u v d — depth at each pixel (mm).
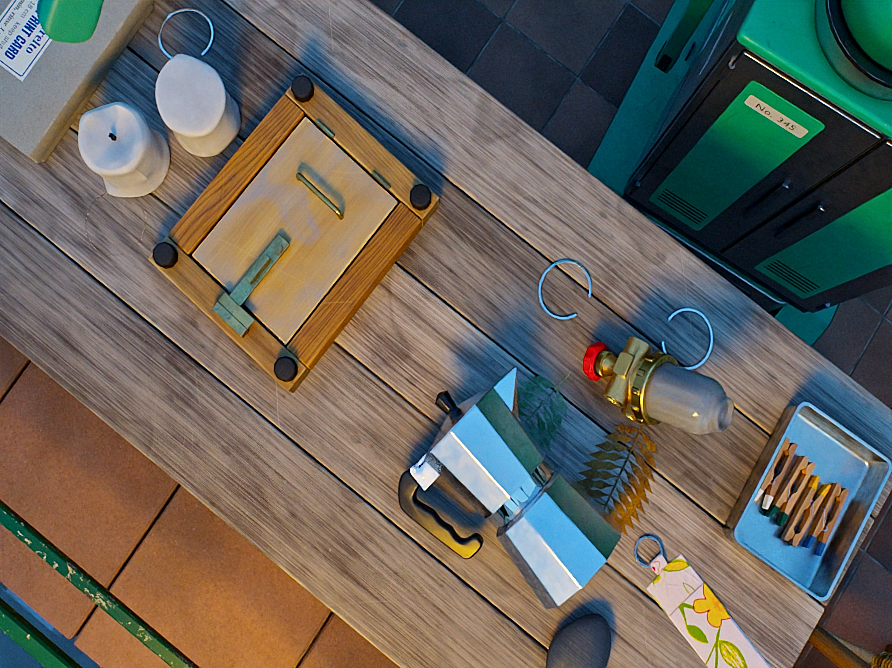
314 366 834
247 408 826
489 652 806
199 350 831
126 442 1003
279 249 810
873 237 1044
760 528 830
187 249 813
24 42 823
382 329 841
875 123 853
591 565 719
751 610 822
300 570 809
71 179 847
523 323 848
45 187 845
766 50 854
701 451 839
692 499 836
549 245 859
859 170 940
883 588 1566
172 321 833
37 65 821
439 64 879
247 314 796
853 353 1620
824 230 1098
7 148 848
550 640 810
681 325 855
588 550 722
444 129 870
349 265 825
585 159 1646
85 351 826
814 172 995
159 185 850
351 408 830
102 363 825
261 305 811
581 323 851
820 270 1204
